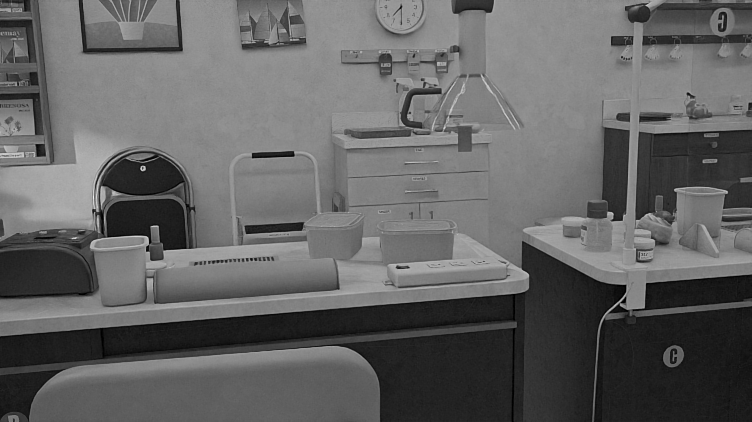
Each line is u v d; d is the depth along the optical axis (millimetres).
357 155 3377
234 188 3481
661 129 3510
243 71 3578
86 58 3431
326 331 1467
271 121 3645
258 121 3633
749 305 1628
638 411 1622
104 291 1360
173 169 3495
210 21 3508
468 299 1515
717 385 1650
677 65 4015
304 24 3571
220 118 3595
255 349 1427
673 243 1764
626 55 3903
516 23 3800
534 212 4001
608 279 1544
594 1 3861
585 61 3908
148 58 3483
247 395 931
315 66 3640
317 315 1458
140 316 1350
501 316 1536
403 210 3465
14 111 3386
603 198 4028
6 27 3330
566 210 4036
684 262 1590
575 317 1699
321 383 943
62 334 1353
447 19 3727
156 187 3475
